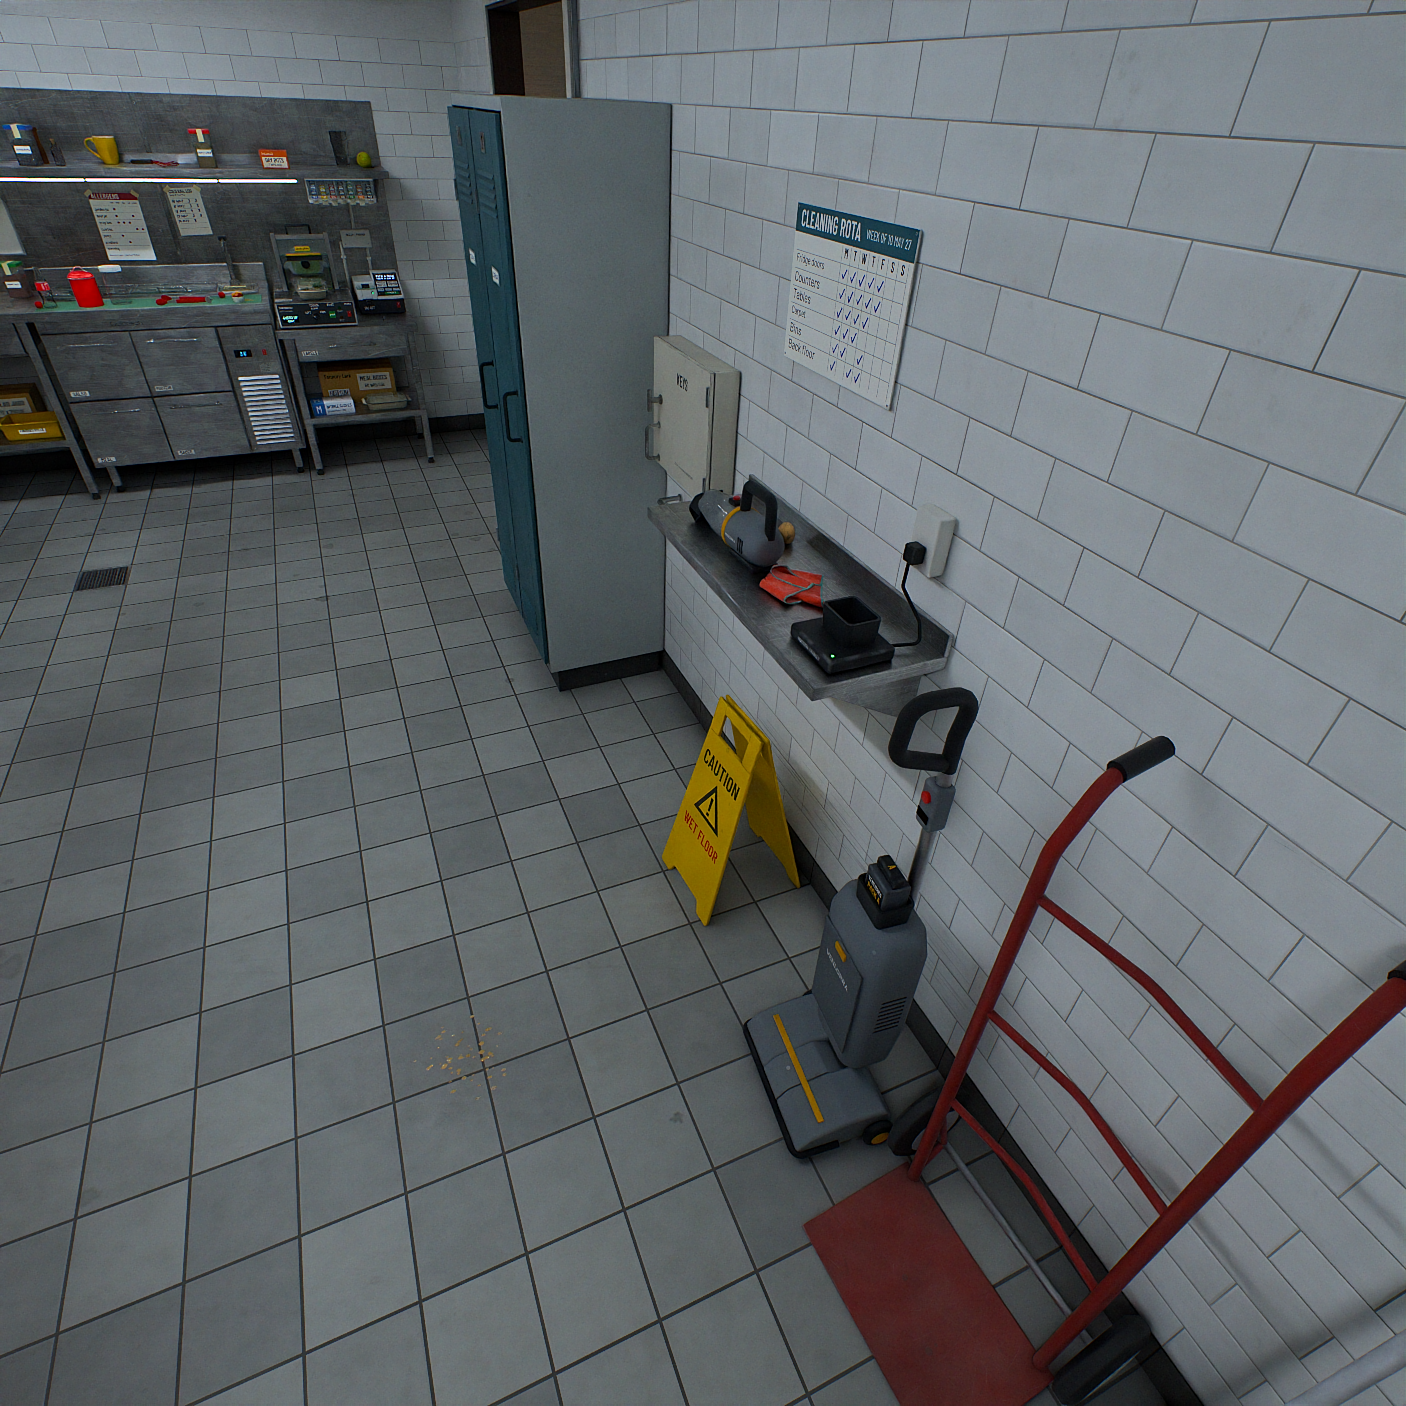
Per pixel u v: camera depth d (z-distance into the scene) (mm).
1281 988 1053
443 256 4712
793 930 2198
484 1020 1953
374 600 3521
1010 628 1370
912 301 1422
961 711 1266
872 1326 1486
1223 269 931
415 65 4183
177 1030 1903
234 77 3938
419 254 4659
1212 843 1101
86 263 4100
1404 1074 935
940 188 1305
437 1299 1500
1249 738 1021
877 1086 1857
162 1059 1846
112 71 3763
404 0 4027
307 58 4004
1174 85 937
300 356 4249
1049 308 1161
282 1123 1743
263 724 2817
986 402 1311
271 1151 1696
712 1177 1687
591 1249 1574
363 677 3062
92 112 3808
